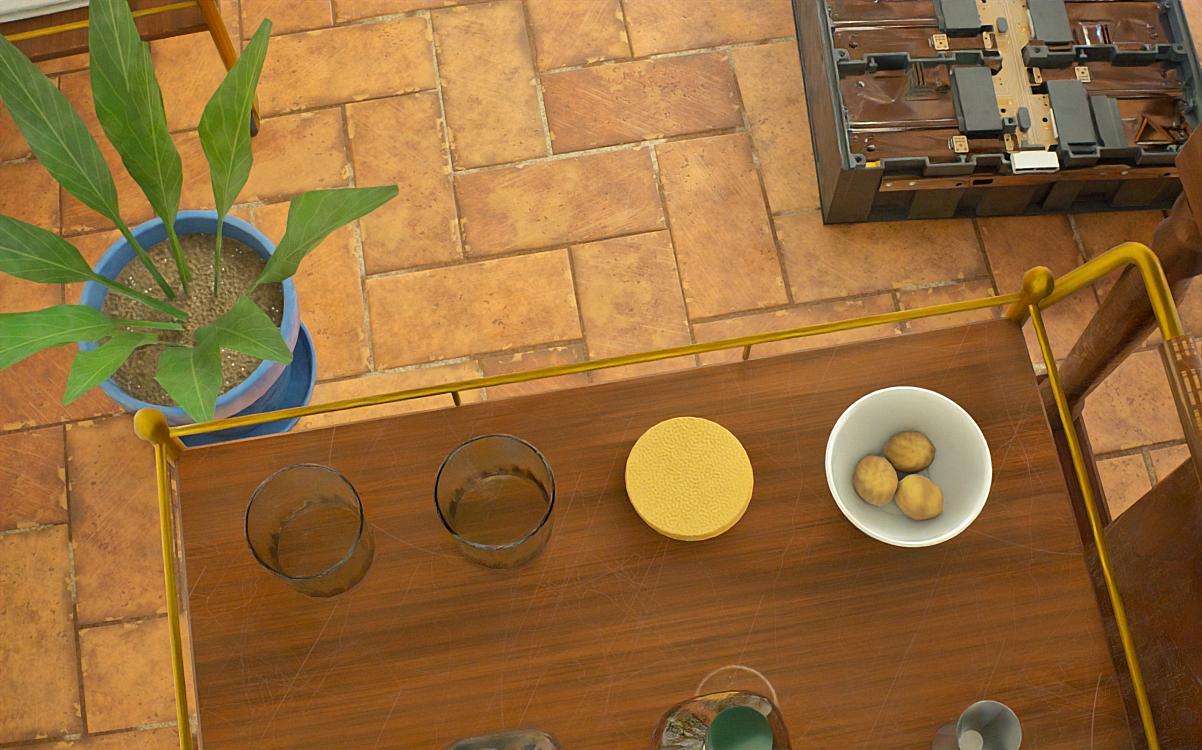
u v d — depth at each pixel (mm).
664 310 1882
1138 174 1835
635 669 1023
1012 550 1057
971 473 1048
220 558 1049
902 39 1877
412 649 1026
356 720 1007
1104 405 1840
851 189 1835
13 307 1876
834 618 1038
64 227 1919
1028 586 1047
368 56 2019
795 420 1092
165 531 1017
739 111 1991
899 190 1869
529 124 1980
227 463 1075
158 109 1437
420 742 1002
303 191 1941
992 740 955
